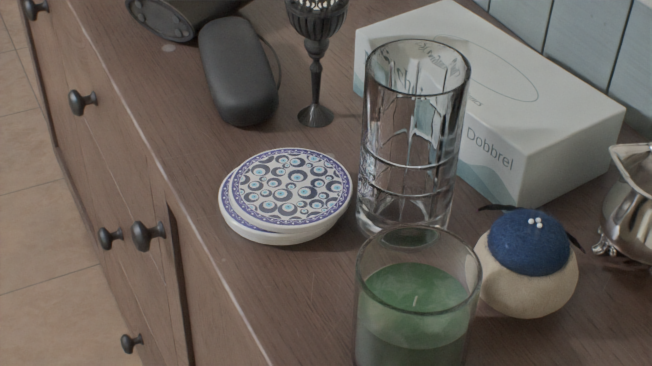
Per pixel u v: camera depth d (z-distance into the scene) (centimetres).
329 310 62.6
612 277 65.8
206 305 83.7
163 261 94.8
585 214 71.3
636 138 79.4
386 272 58.1
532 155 66.2
